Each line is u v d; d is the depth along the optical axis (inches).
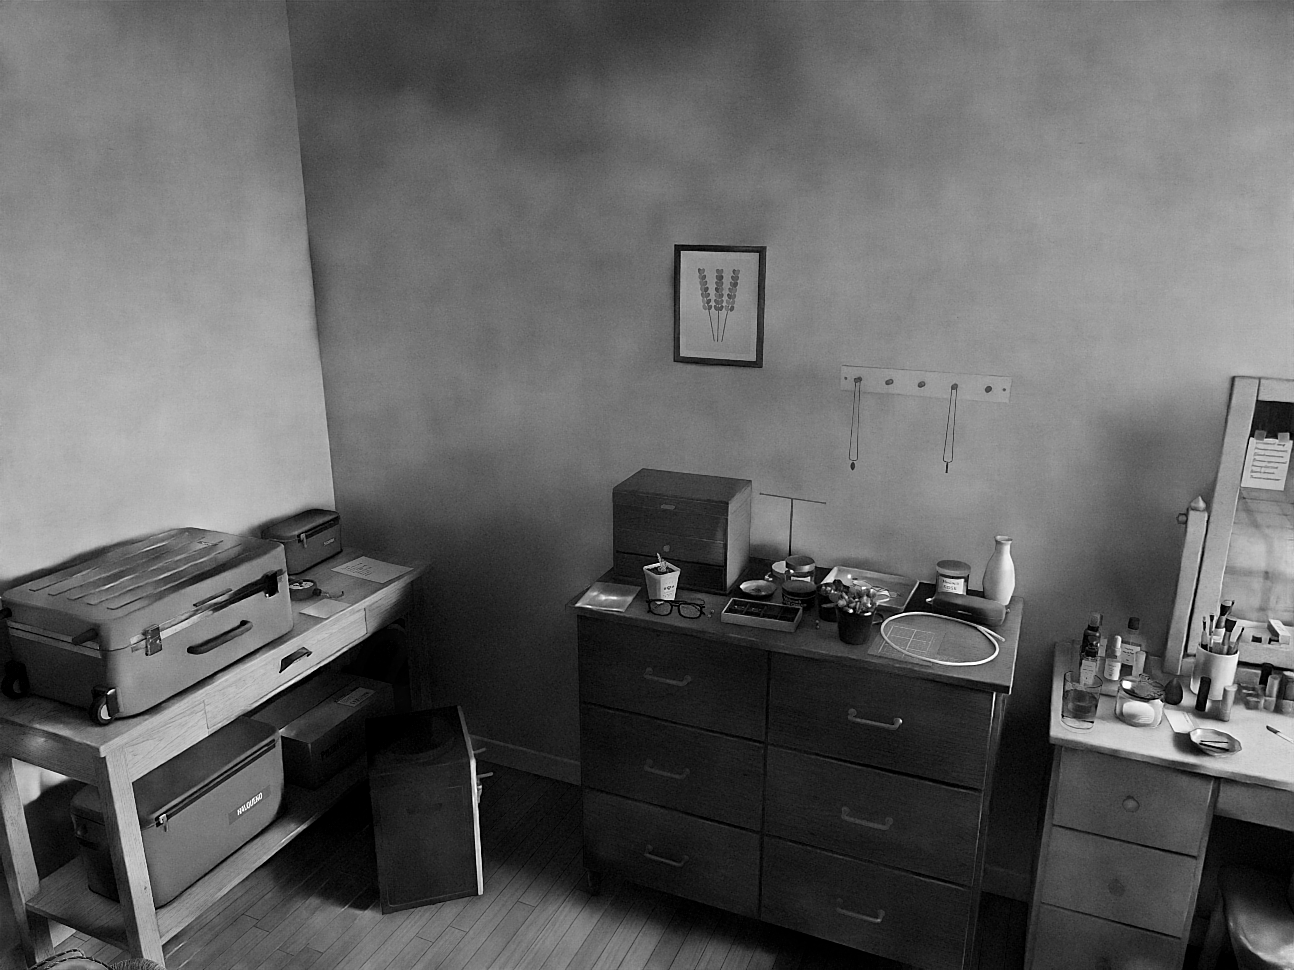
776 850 87.85
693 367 98.83
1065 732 75.20
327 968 90.81
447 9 99.21
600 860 96.67
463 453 113.33
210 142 99.71
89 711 75.79
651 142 94.31
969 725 77.22
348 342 115.80
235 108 102.12
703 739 87.83
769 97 88.72
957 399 89.16
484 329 107.65
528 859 105.95
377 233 109.98
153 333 96.09
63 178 85.73
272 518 113.87
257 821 95.99
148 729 77.70
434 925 96.24
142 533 97.58
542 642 116.08
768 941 94.21
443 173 104.49
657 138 93.97
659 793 91.47
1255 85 73.98
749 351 95.68
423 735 98.91
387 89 104.51
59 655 78.03
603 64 94.16
